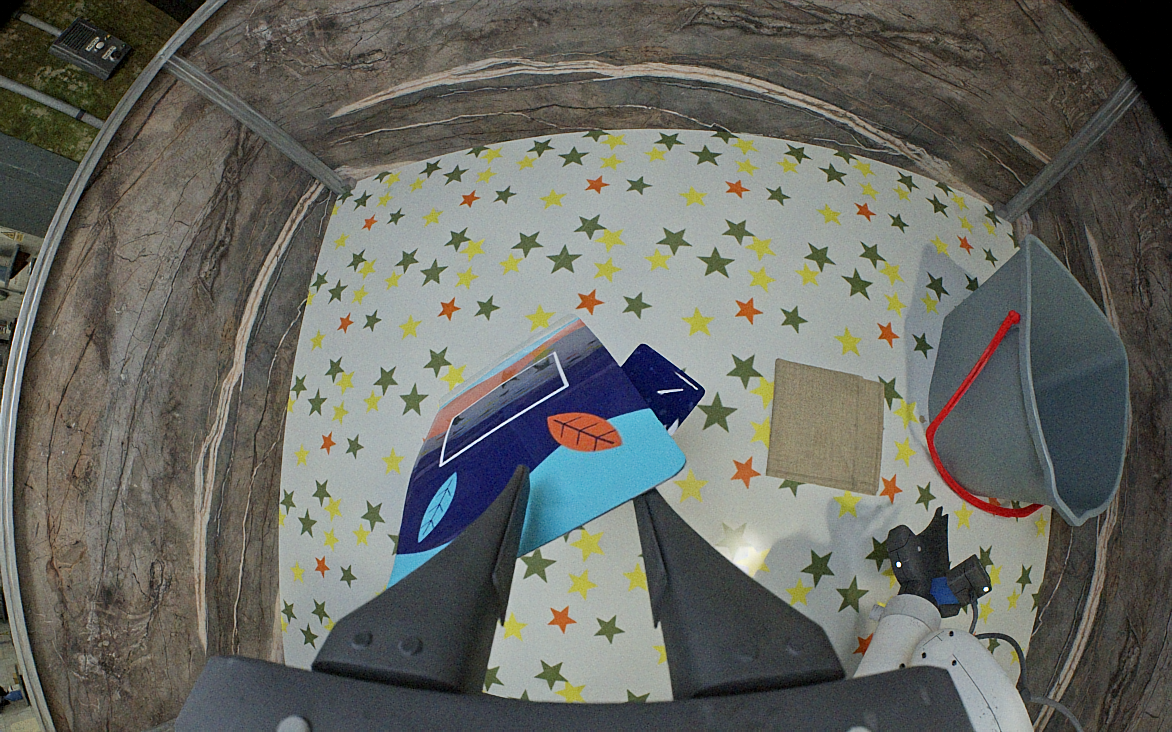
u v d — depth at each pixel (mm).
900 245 465
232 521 676
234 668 59
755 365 554
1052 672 295
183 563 560
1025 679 143
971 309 356
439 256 692
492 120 591
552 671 640
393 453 715
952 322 415
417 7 296
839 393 514
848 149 464
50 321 248
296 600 793
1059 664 282
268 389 733
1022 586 400
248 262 602
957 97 199
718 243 561
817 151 493
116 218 298
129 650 427
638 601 604
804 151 501
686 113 517
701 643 73
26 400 237
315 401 770
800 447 534
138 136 256
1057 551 348
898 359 484
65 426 314
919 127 316
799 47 285
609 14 319
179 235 432
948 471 455
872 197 471
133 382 428
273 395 750
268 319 694
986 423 324
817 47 269
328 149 623
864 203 478
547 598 641
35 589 261
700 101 478
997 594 422
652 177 584
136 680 430
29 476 256
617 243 605
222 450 639
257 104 424
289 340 764
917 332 470
